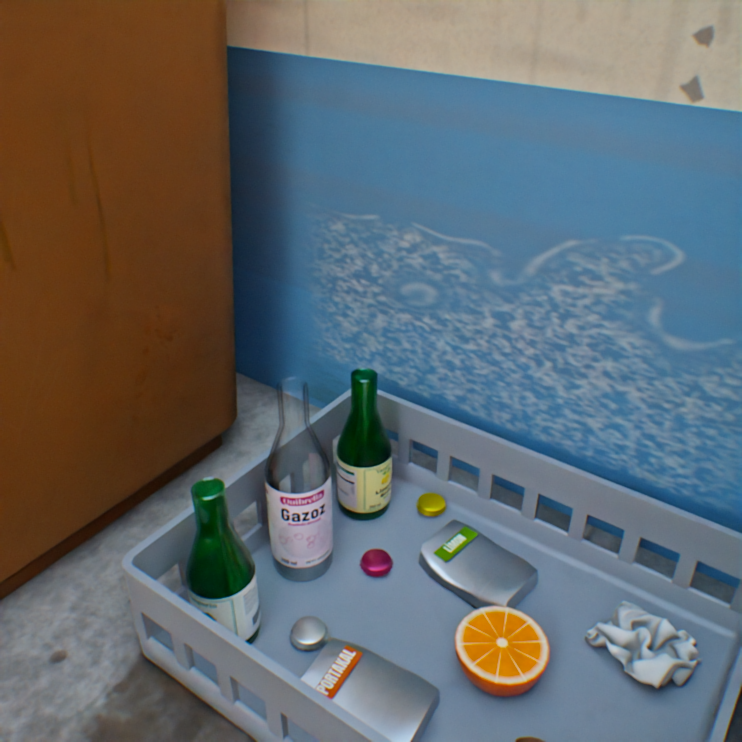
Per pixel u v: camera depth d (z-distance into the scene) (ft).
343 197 2.516
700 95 1.744
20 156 1.719
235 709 1.809
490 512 2.454
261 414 3.042
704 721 1.863
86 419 2.172
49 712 1.901
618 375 2.188
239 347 3.231
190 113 2.091
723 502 2.165
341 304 2.744
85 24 1.737
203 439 2.668
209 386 2.590
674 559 2.356
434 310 2.495
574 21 1.838
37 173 1.770
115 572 2.307
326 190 2.547
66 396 2.080
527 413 2.451
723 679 1.955
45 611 2.176
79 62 1.759
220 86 2.153
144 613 1.885
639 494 2.092
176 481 2.679
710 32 1.676
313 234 2.674
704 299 1.941
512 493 2.632
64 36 1.705
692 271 1.928
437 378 2.621
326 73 2.337
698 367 2.031
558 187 2.045
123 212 2.019
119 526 2.481
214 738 1.843
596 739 1.825
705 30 1.680
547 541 2.359
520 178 2.101
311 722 1.586
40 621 2.145
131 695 1.943
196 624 1.721
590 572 2.288
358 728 1.485
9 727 1.865
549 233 2.122
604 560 2.253
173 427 2.508
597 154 1.942
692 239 1.893
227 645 1.670
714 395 2.039
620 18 1.773
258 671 1.633
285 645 2.056
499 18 1.945
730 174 1.774
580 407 2.317
